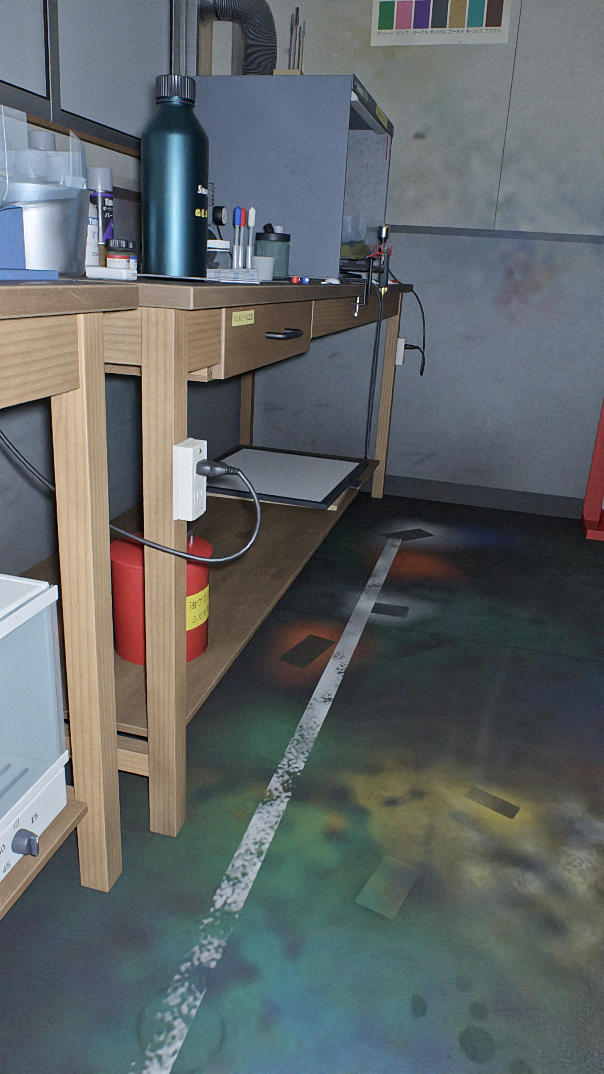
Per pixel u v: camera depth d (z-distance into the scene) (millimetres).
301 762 1224
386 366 2543
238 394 2746
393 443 2685
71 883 956
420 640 1662
